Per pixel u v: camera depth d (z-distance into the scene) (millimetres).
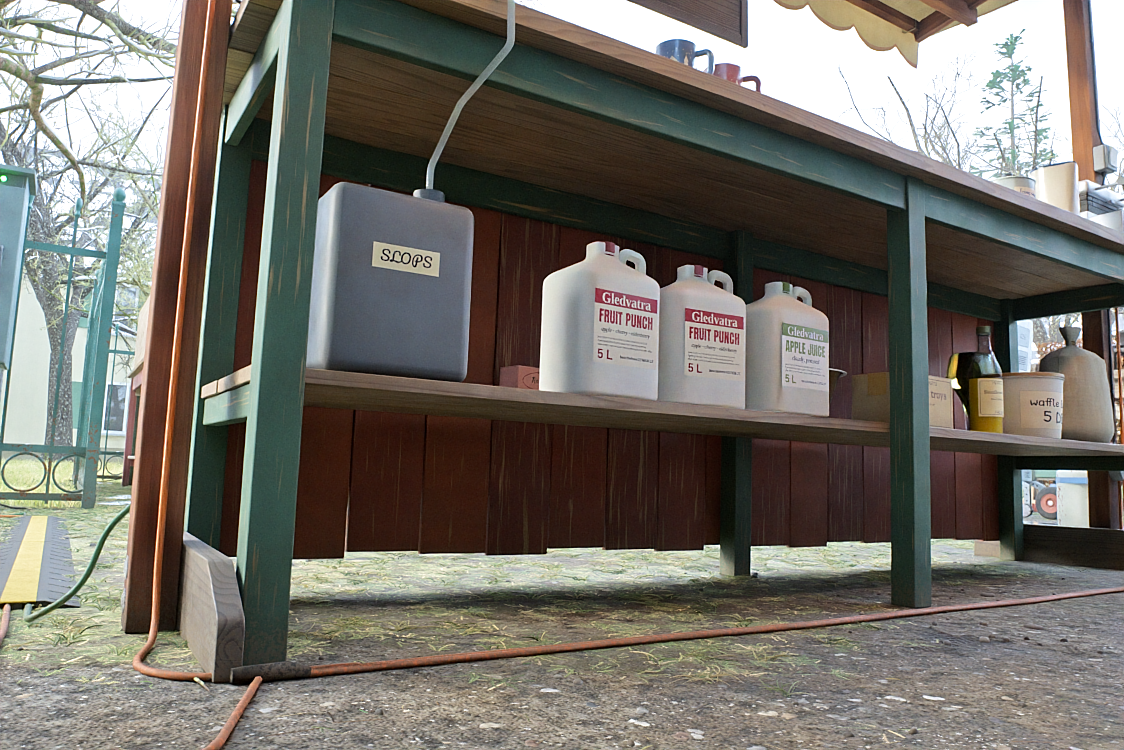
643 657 1079
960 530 2575
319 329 1119
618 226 1928
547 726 770
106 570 1680
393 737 721
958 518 2575
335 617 1280
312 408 1549
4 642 1002
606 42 1245
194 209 1177
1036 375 2004
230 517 1456
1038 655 1154
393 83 1361
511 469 1759
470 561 2137
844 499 2301
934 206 1723
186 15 1193
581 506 1844
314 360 1127
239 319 1493
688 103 1378
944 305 2581
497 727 761
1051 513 6130
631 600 1570
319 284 1141
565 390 1323
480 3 1135
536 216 1813
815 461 2252
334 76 1343
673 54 1422
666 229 2004
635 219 1957
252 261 1514
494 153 1652
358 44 1089
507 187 1780
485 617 1333
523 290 1813
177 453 1139
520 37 1202
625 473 1914
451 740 719
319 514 1539
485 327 1756
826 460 2275
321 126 1038
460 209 1224
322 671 917
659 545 1948
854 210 1914
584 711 823
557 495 1814
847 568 2271
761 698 893
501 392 1207
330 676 921
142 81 7953
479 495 1715
